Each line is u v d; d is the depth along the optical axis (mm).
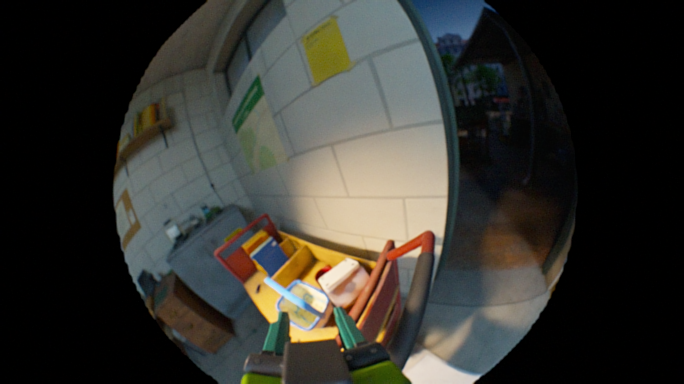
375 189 493
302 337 318
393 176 433
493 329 253
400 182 430
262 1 280
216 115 1015
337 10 215
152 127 370
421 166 370
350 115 402
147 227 419
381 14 186
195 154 928
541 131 859
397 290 422
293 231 1111
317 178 620
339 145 478
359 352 54
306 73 389
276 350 54
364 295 227
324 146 515
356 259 492
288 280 548
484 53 1448
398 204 473
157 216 549
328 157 530
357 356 50
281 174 768
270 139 663
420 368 174
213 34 416
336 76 353
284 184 805
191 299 484
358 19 218
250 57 614
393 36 218
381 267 279
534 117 558
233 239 601
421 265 165
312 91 417
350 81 344
